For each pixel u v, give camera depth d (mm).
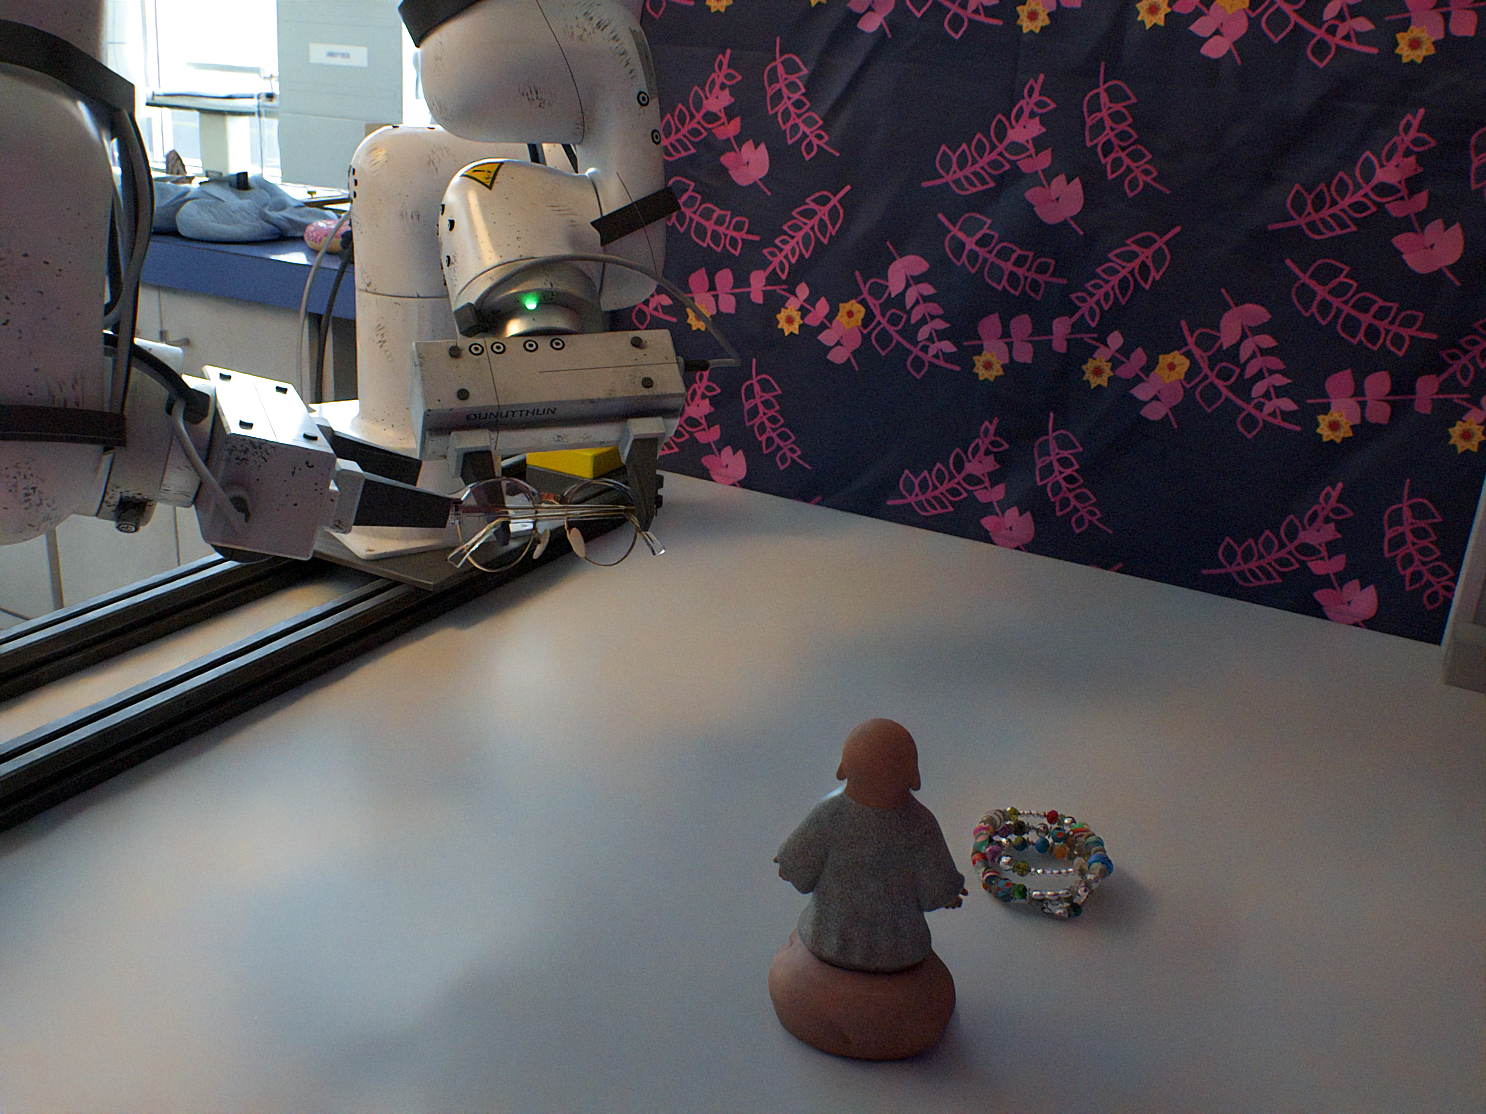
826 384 1195
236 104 5991
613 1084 529
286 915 613
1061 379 1099
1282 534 1052
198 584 892
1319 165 968
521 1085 525
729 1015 572
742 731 814
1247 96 977
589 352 697
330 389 1723
